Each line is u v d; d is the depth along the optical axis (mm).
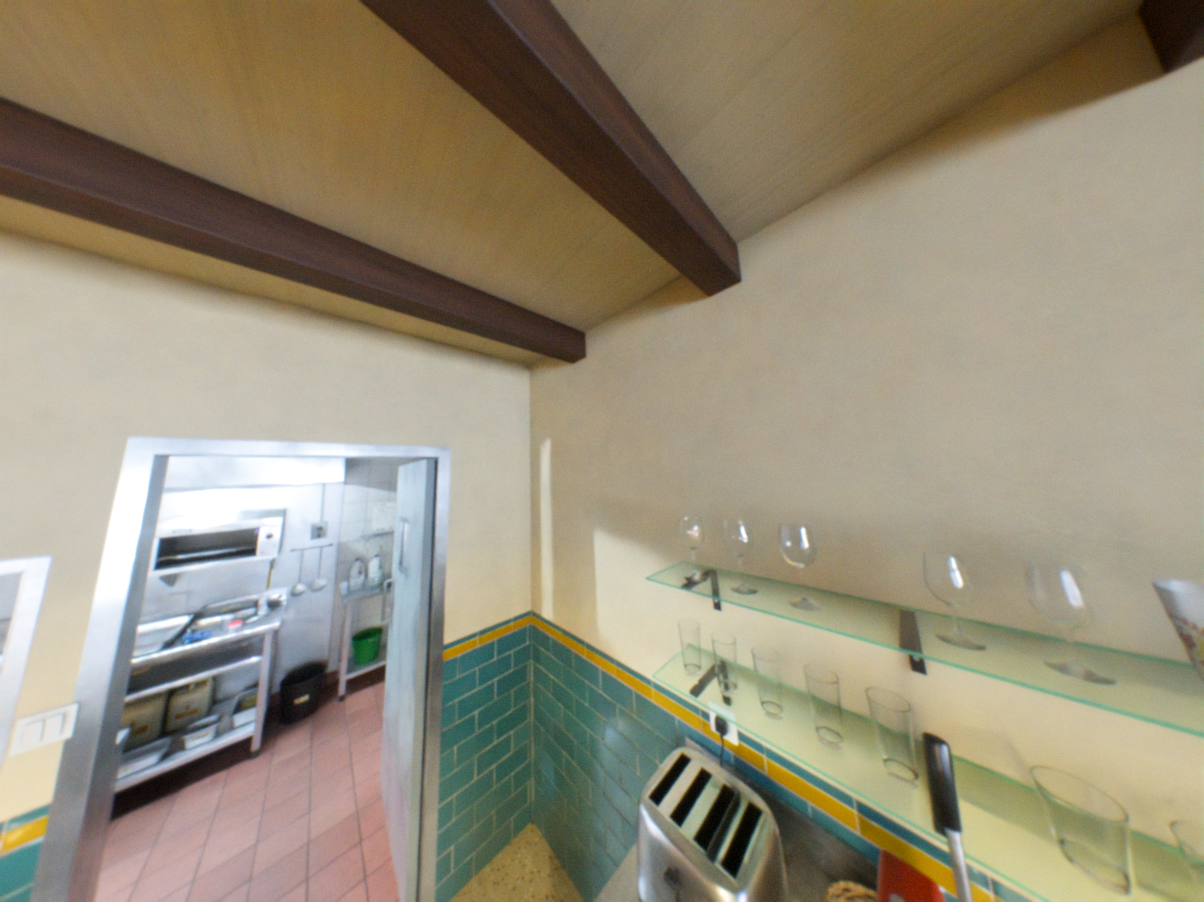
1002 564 582
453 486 1590
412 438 1489
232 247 765
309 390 1250
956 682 612
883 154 748
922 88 619
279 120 624
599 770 1301
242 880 1431
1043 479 556
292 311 1249
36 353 857
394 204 824
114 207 645
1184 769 450
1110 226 527
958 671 611
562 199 831
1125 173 520
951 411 645
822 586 784
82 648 841
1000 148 623
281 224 817
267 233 795
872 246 763
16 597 1910
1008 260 605
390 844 1522
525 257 1044
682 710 1043
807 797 774
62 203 631
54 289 890
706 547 1024
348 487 3120
